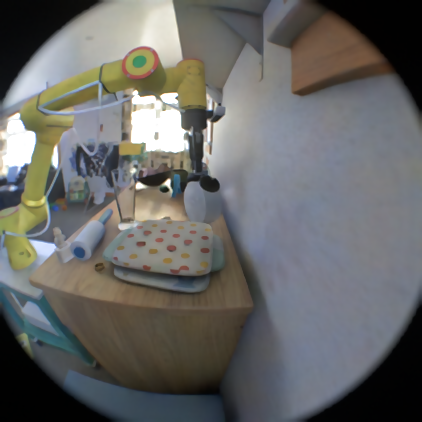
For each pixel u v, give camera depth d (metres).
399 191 0.062
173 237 0.342
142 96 0.403
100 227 0.369
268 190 0.264
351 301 0.091
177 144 2.849
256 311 0.275
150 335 0.281
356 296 0.087
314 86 0.119
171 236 0.345
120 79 0.285
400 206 0.061
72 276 0.254
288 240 0.197
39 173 0.454
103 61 1.857
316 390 0.085
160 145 2.887
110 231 0.427
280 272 0.210
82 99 0.303
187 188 0.490
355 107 0.089
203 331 0.281
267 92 0.251
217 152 0.939
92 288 0.241
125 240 0.315
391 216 0.068
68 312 0.257
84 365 0.540
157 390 0.465
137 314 0.255
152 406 0.233
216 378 0.402
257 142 0.312
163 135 2.786
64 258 0.281
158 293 0.258
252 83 0.323
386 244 0.070
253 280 0.308
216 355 0.327
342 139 0.109
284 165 0.212
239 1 0.176
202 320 0.267
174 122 2.700
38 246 0.554
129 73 0.271
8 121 2.282
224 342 0.303
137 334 0.280
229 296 0.263
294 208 0.187
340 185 0.116
